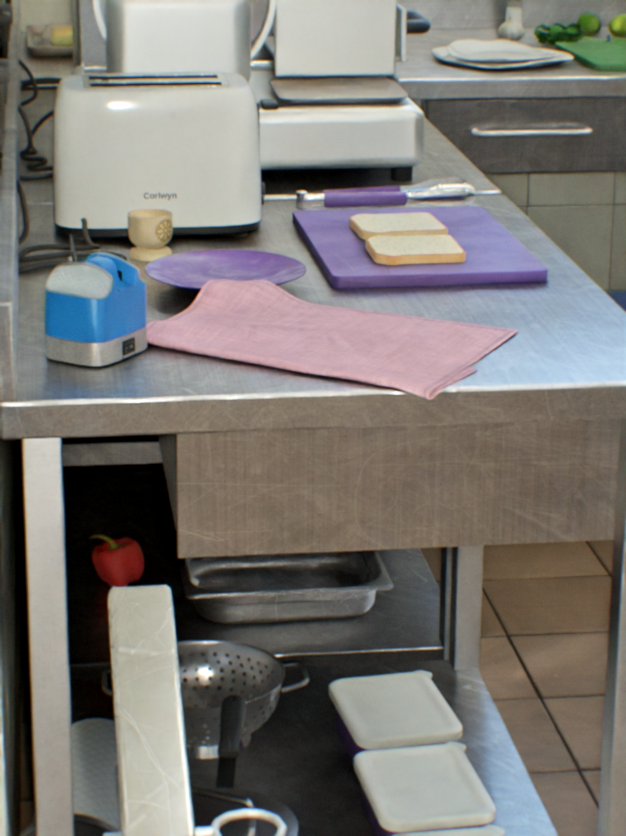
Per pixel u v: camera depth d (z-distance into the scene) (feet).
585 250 15.923
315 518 7.115
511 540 7.233
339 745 9.511
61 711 7.076
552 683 11.605
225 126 8.720
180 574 11.424
